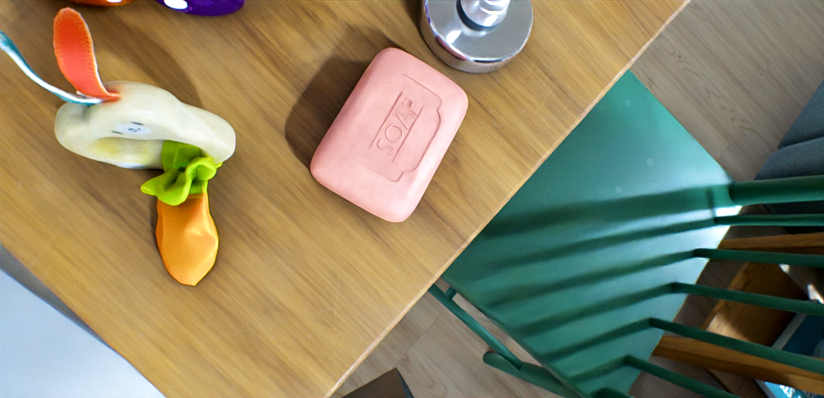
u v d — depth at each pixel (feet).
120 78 0.828
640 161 2.190
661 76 4.182
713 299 3.949
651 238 2.140
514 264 1.960
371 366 3.202
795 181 2.021
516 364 2.740
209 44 0.874
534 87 1.028
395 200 0.823
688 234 2.192
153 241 0.800
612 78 1.081
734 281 3.424
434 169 0.867
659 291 2.107
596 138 2.152
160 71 0.846
